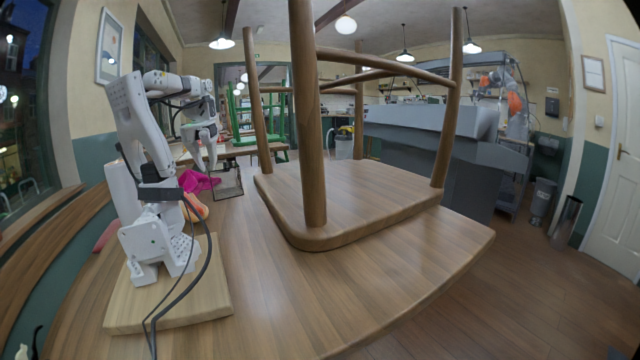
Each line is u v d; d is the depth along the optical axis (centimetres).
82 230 56.0
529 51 184.5
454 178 97.8
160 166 21.0
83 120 61.0
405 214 34.2
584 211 75.5
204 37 325.0
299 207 35.2
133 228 15.4
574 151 81.9
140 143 20.7
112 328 11.1
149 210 21.2
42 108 34.1
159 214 22.7
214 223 35.9
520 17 137.6
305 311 18.6
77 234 51.6
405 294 19.6
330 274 23.7
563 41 109.6
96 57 60.7
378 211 32.6
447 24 259.9
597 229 60.5
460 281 98.3
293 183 47.2
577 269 63.8
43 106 34.4
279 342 15.1
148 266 17.7
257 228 34.4
